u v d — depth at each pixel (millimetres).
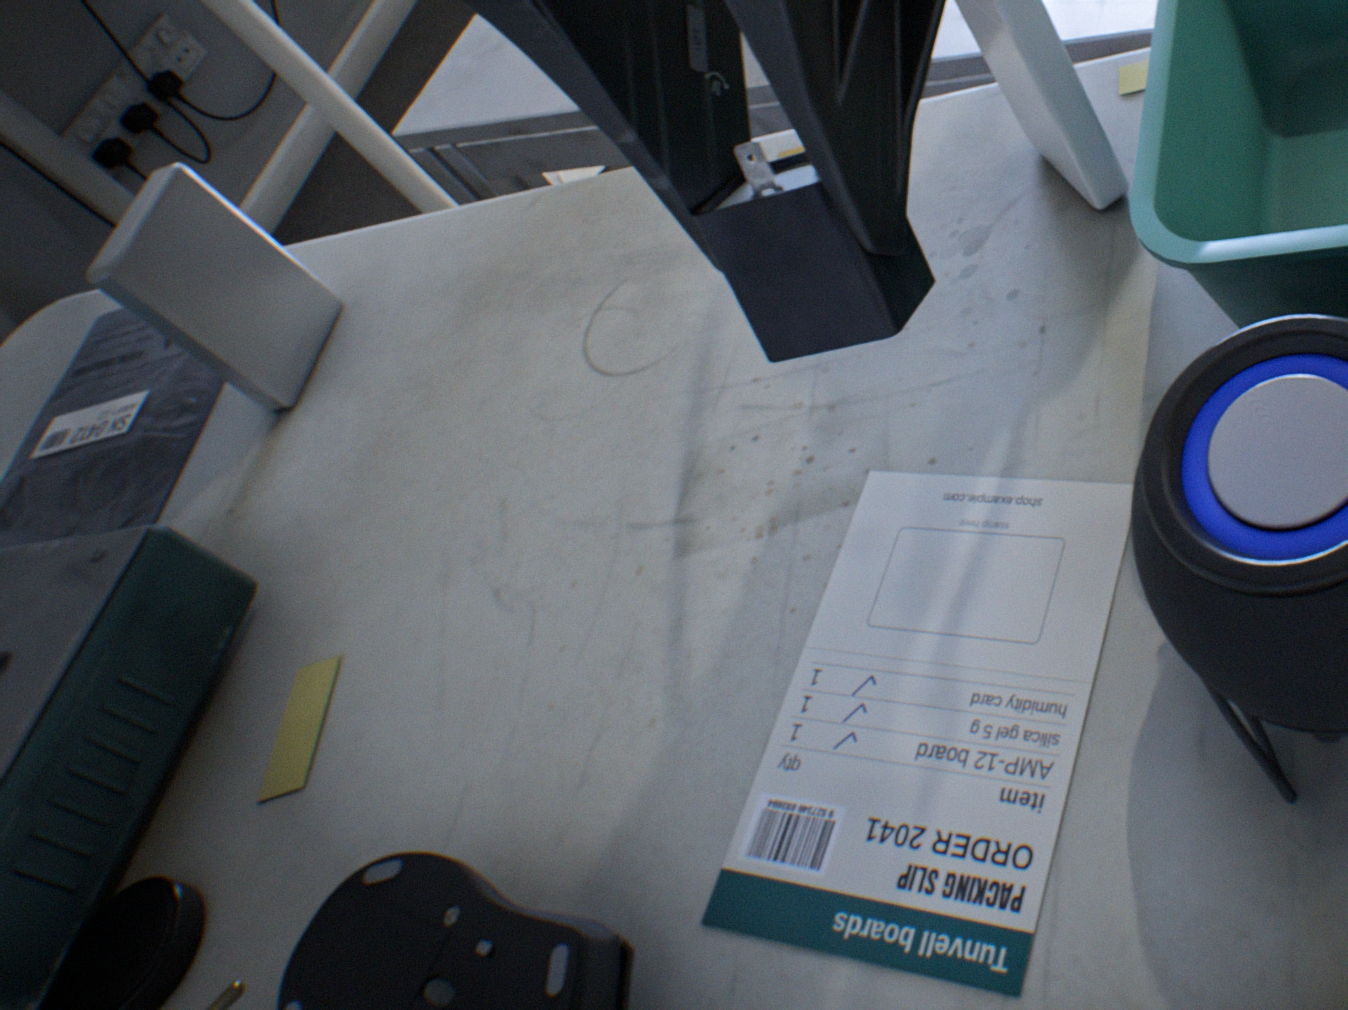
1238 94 495
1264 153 504
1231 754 367
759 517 482
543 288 618
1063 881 360
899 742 404
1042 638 410
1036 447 460
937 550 445
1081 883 358
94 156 1962
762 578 463
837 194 271
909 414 490
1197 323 472
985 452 466
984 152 574
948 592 433
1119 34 684
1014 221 539
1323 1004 320
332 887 440
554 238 641
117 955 437
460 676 481
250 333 608
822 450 493
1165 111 424
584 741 444
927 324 517
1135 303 488
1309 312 404
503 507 531
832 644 435
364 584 529
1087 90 577
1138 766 374
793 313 289
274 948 432
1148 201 399
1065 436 459
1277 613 302
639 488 512
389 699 485
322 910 388
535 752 448
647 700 446
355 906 386
